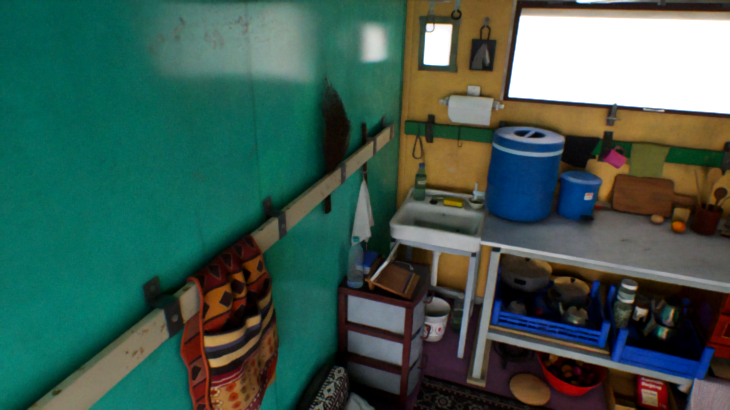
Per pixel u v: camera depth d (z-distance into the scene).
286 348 1.647
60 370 0.774
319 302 1.889
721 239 2.092
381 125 2.351
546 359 2.419
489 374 2.422
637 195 2.341
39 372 0.738
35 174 0.684
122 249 0.862
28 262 0.694
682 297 2.376
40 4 0.653
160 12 0.862
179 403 1.099
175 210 0.985
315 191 1.561
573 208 2.236
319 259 1.824
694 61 2.098
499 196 2.222
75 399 0.755
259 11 1.166
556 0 2.204
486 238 2.061
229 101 1.106
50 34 0.673
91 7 0.727
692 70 2.113
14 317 0.686
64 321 0.767
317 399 1.778
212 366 1.086
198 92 0.997
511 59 2.351
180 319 0.976
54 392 0.726
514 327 2.243
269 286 1.243
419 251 2.996
